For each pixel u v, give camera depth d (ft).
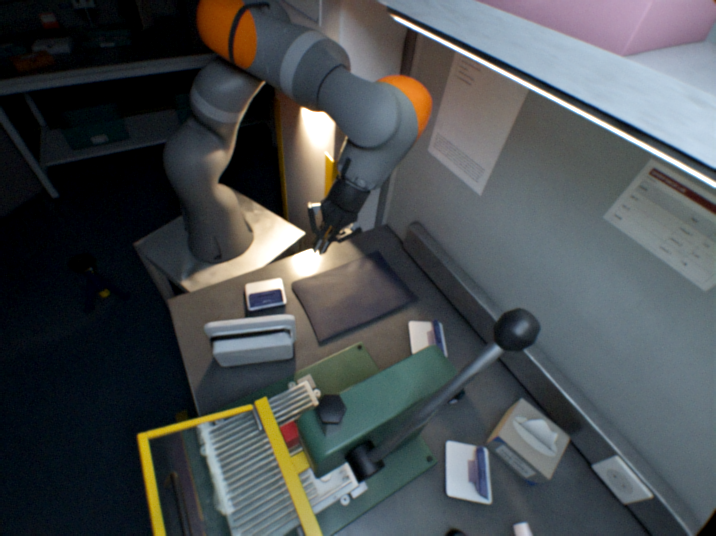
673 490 2.112
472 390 2.910
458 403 2.830
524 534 2.159
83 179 8.731
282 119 4.554
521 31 1.190
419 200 3.497
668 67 1.030
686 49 1.202
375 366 2.896
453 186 3.004
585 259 2.169
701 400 1.829
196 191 3.315
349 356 2.941
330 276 3.570
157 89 12.329
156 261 3.984
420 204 3.504
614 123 1.057
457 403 2.829
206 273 3.919
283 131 4.675
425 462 2.437
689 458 1.971
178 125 9.435
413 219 3.699
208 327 2.566
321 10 2.848
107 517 4.325
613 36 1.043
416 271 3.749
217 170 3.343
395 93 1.839
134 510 4.397
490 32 1.293
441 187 3.144
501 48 1.276
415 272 3.739
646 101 0.951
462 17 1.375
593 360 2.345
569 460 2.590
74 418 5.065
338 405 1.311
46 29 7.676
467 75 2.493
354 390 1.566
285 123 4.503
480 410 2.802
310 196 4.576
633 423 2.229
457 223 3.114
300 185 4.787
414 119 1.898
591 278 2.174
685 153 0.930
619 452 2.248
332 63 1.944
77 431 4.953
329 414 1.287
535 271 2.536
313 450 1.414
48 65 6.617
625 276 1.988
